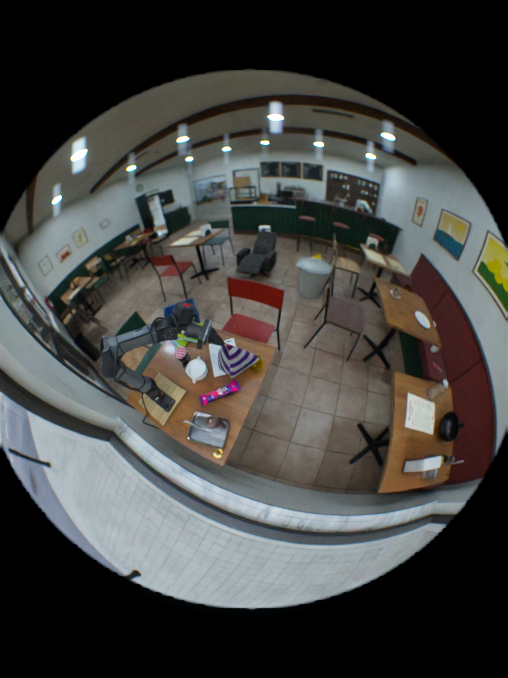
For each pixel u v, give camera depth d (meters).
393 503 0.411
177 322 0.542
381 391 1.365
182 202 5.094
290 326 1.962
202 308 2.254
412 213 1.496
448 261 0.893
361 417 1.251
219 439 0.635
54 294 2.049
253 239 3.737
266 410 1.407
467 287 0.618
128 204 3.101
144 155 1.478
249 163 3.656
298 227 3.363
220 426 0.605
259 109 0.629
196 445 0.621
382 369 1.512
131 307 2.476
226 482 0.654
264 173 3.869
